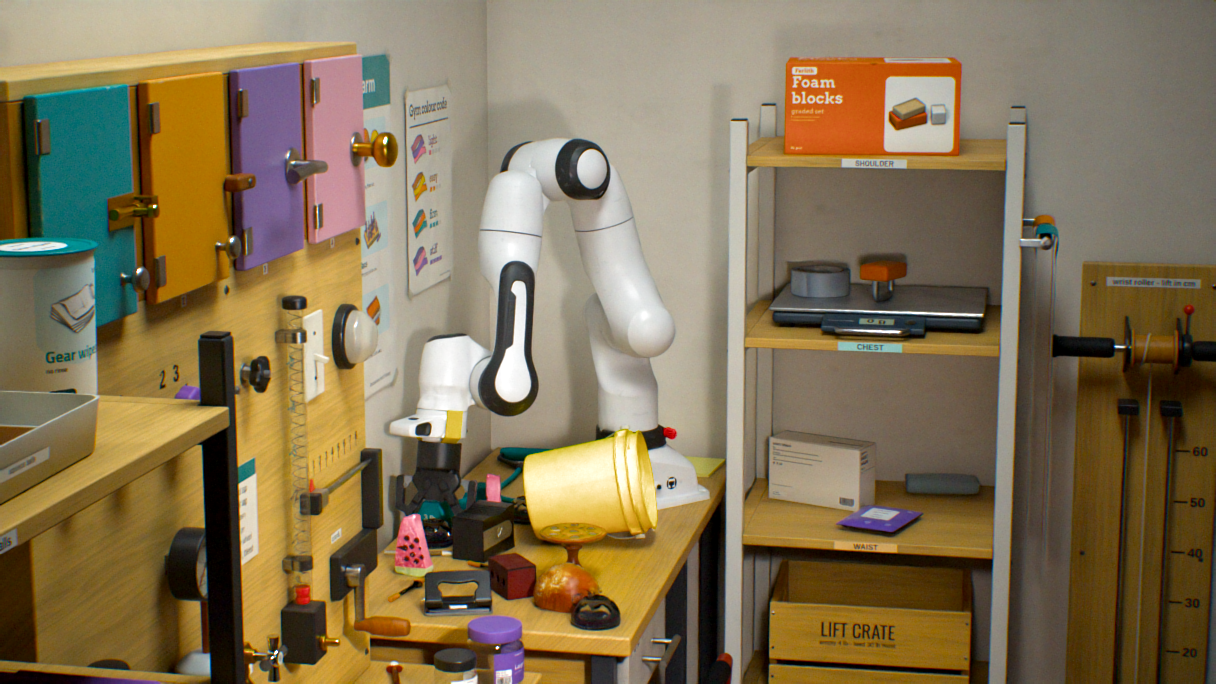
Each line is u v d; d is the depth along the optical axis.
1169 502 3.777
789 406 3.985
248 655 2.349
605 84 3.954
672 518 3.573
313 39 3.019
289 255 2.572
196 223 2.238
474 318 3.972
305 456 2.657
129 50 2.401
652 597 3.123
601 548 3.388
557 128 3.991
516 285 3.364
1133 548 3.850
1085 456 3.840
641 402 3.620
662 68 3.924
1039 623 3.950
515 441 4.124
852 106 3.457
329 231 2.671
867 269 3.625
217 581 1.789
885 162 3.405
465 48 3.840
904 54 3.817
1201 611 3.843
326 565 2.754
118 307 2.052
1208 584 3.831
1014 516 3.924
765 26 3.866
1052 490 3.899
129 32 2.399
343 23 3.149
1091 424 3.827
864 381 3.943
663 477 3.658
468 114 3.877
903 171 3.856
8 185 1.860
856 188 3.881
